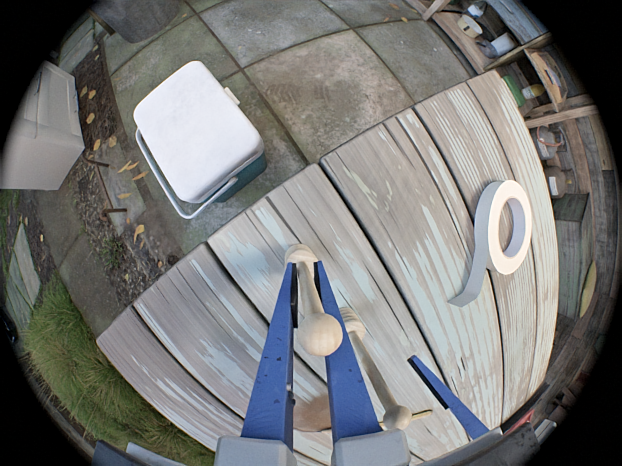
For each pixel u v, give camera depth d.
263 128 0.809
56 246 0.728
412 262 0.172
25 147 0.291
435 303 0.179
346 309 0.167
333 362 0.063
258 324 0.165
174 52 0.712
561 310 0.917
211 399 0.169
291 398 0.059
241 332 0.164
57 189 0.689
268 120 0.810
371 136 0.158
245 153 0.501
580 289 0.673
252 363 0.168
